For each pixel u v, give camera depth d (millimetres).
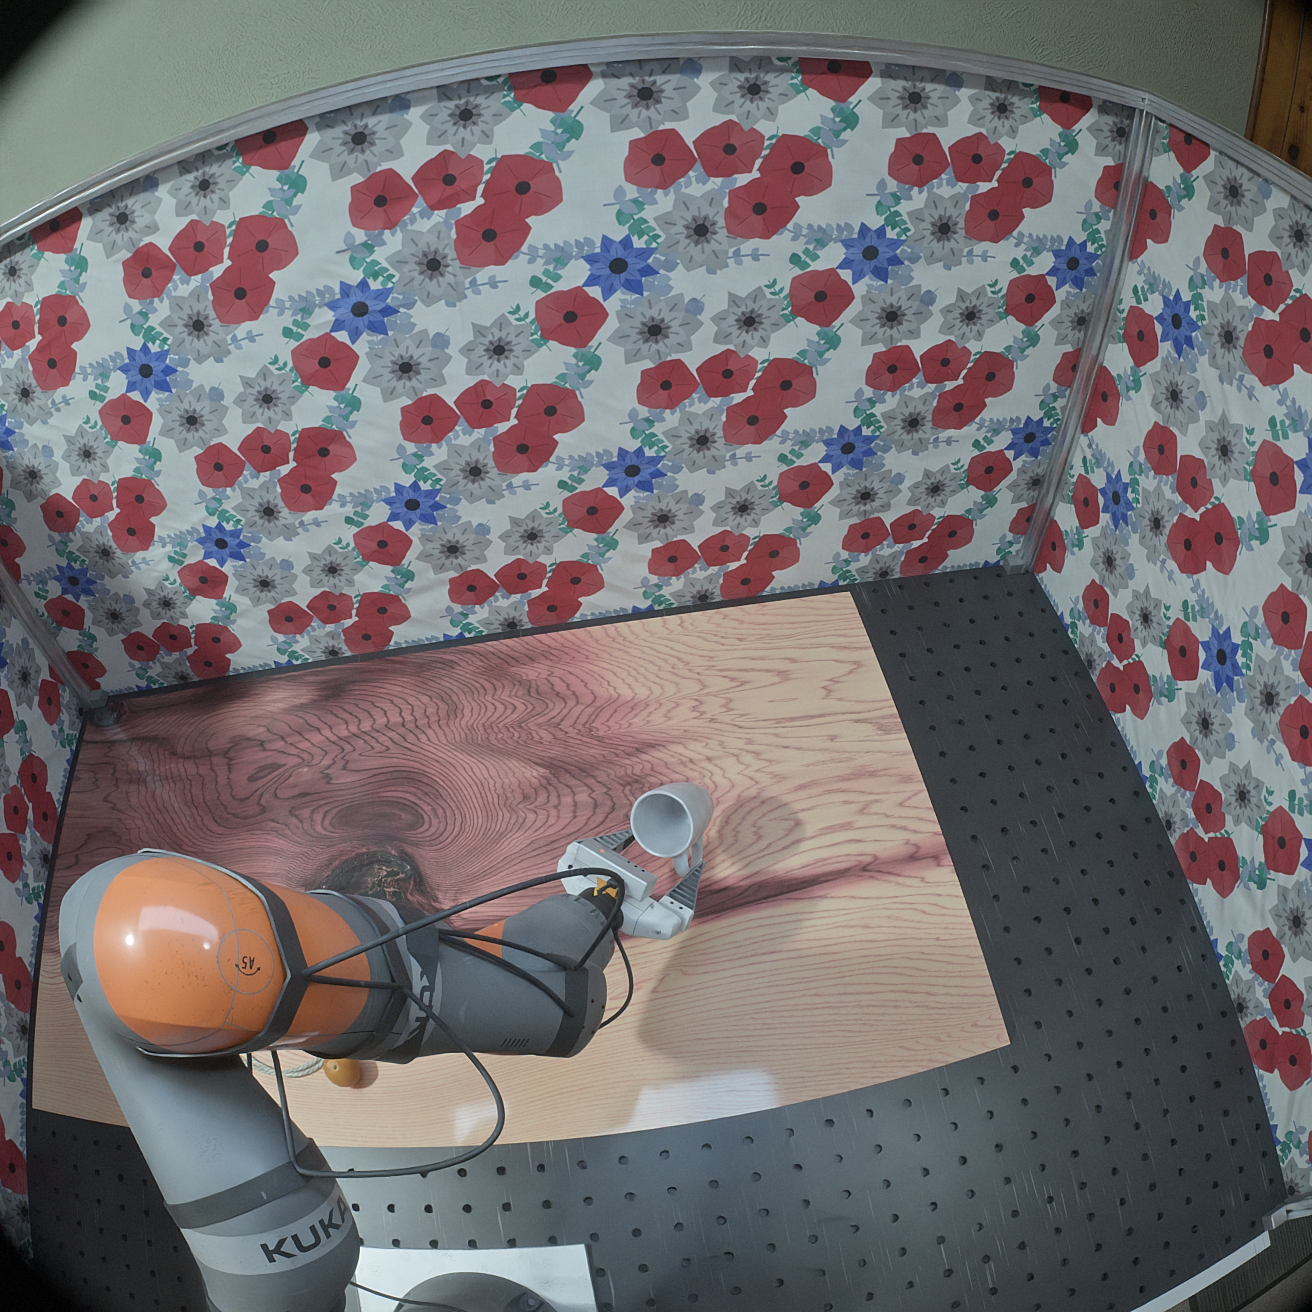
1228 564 910
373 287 883
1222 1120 806
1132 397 1056
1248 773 907
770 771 1213
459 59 662
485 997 611
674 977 1014
